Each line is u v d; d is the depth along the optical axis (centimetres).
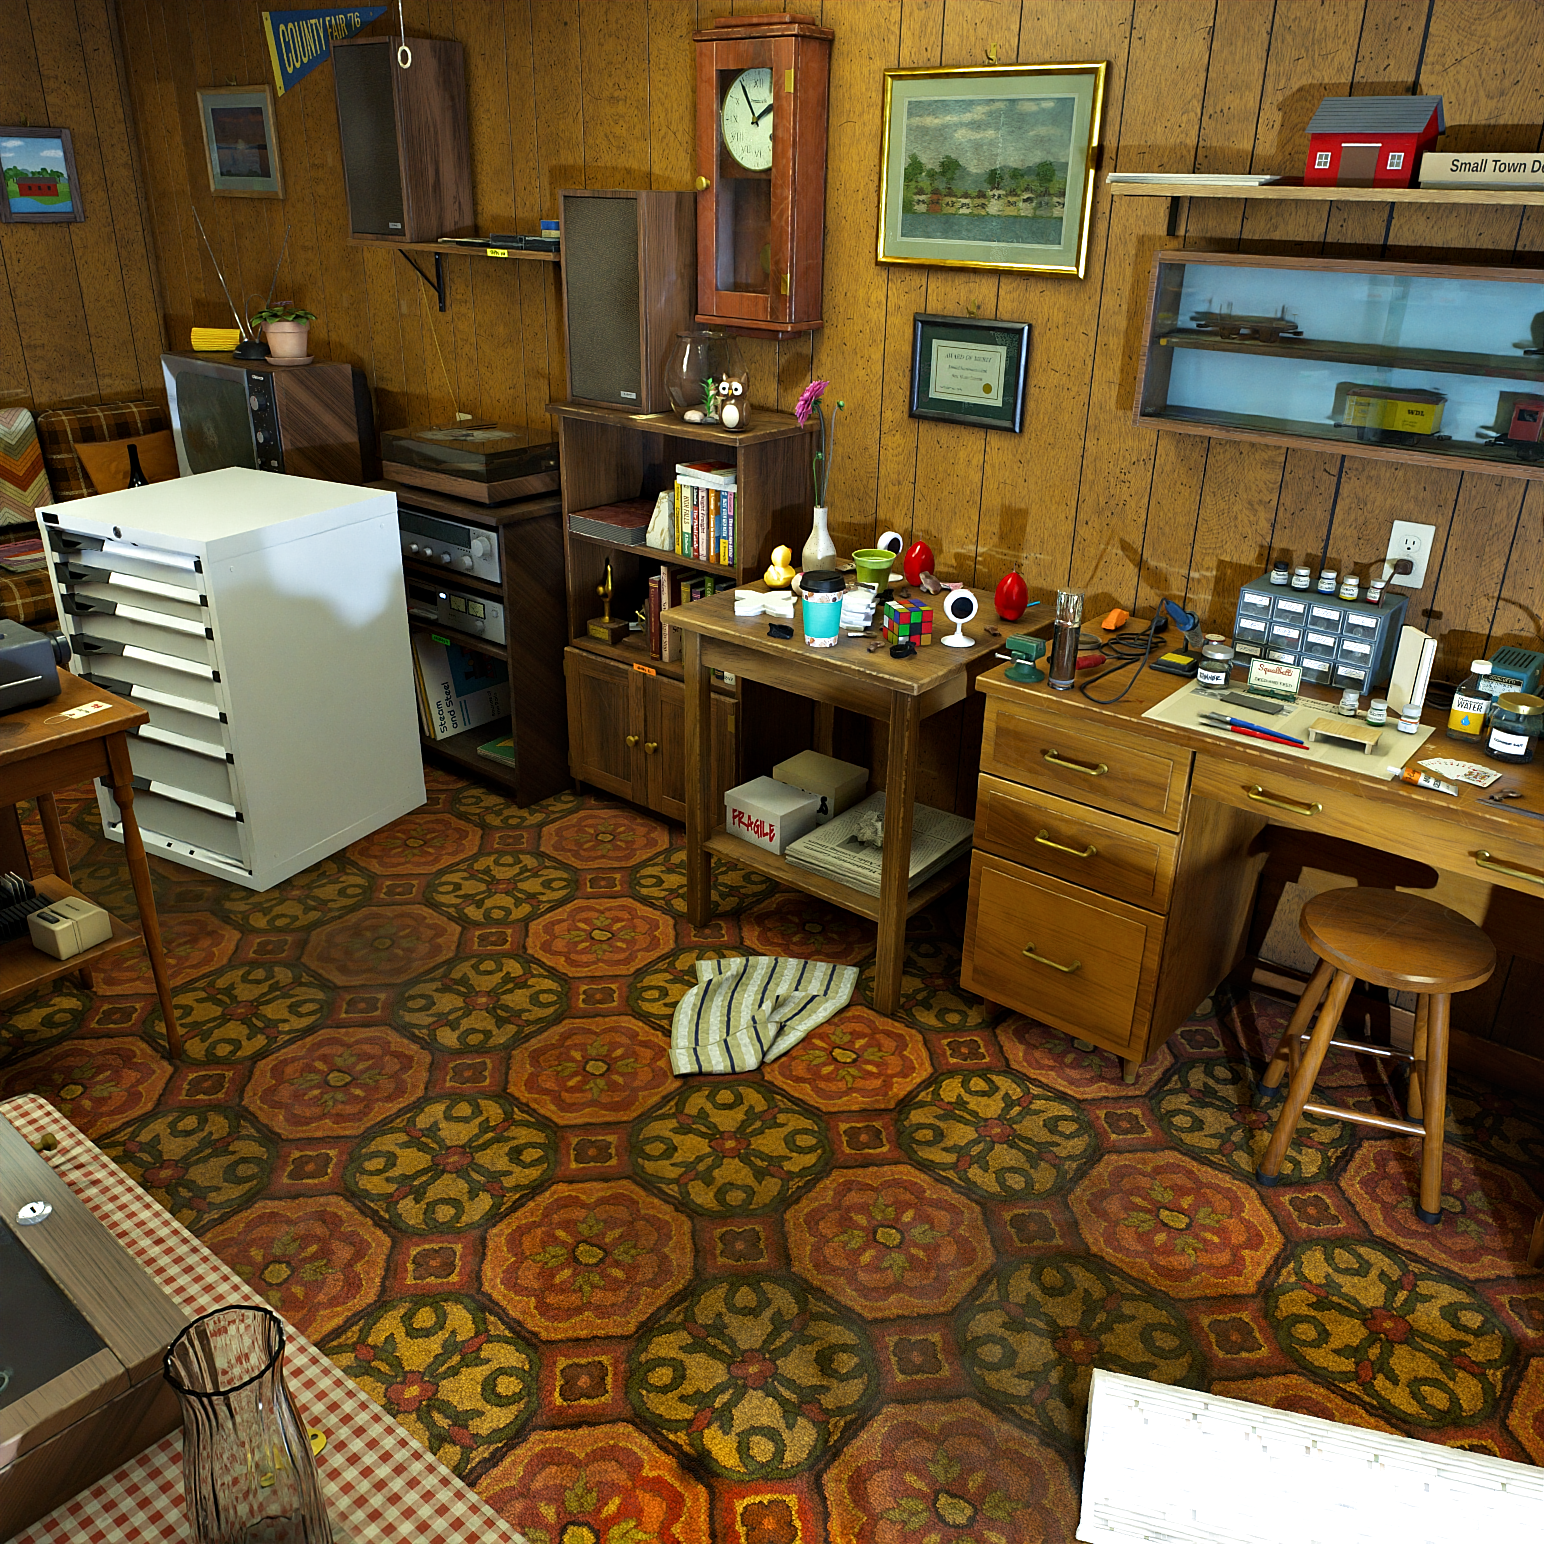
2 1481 85.7
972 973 261.6
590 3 314.3
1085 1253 212.3
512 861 329.2
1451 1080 255.2
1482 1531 162.2
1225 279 240.2
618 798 360.7
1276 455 245.3
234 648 290.8
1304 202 229.0
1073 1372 191.0
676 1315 199.3
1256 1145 236.9
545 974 283.2
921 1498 172.4
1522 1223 220.3
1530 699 204.7
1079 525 275.1
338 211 399.1
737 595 277.9
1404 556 236.0
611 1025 266.7
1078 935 242.3
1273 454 245.6
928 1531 168.2
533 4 325.5
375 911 305.9
